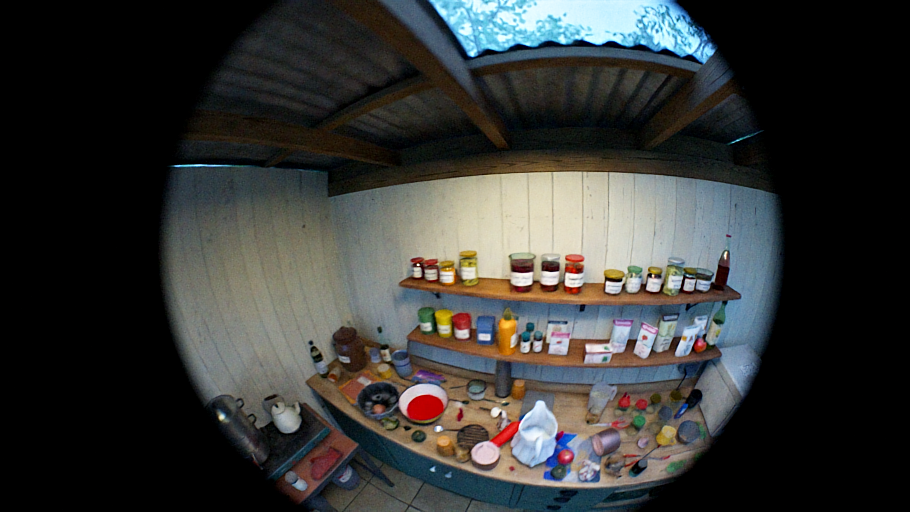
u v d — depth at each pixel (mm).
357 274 1432
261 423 655
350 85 478
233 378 598
